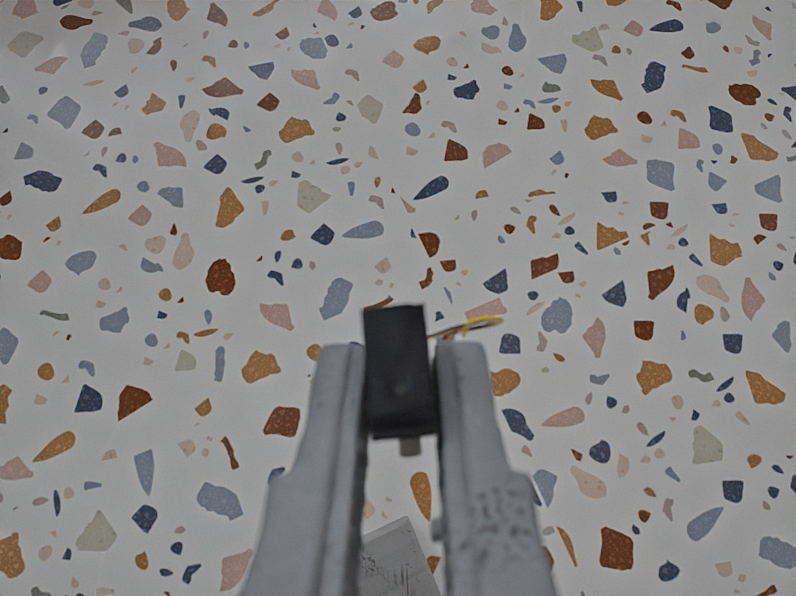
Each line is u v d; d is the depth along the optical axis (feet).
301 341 1.050
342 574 0.211
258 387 1.025
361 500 0.267
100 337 1.043
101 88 1.185
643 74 1.224
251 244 1.098
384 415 0.260
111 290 1.067
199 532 0.957
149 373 1.027
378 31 1.237
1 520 0.953
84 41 1.216
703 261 1.110
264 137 1.161
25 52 1.206
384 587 0.894
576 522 0.975
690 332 1.071
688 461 1.007
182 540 0.953
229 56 1.212
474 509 0.232
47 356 1.031
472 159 1.158
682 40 1.252
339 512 0.236
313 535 0.224
